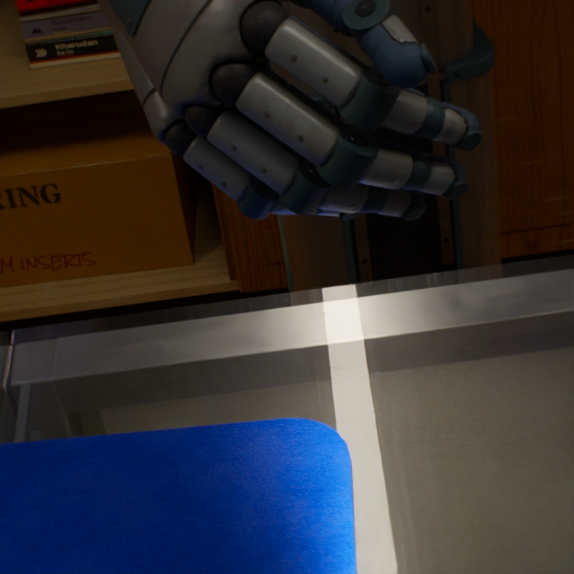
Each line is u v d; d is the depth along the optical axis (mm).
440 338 775
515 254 2171
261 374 785
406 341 775
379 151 515
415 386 825
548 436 854
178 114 535
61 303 2209
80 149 2155
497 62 1973
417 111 507
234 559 650
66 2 2005
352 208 536
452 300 786
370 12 492
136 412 827
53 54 2046
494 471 869
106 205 2169
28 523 683
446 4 1265
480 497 881
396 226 1381
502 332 774
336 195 529
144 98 550
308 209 530
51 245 2211
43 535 676
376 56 489
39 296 2229
